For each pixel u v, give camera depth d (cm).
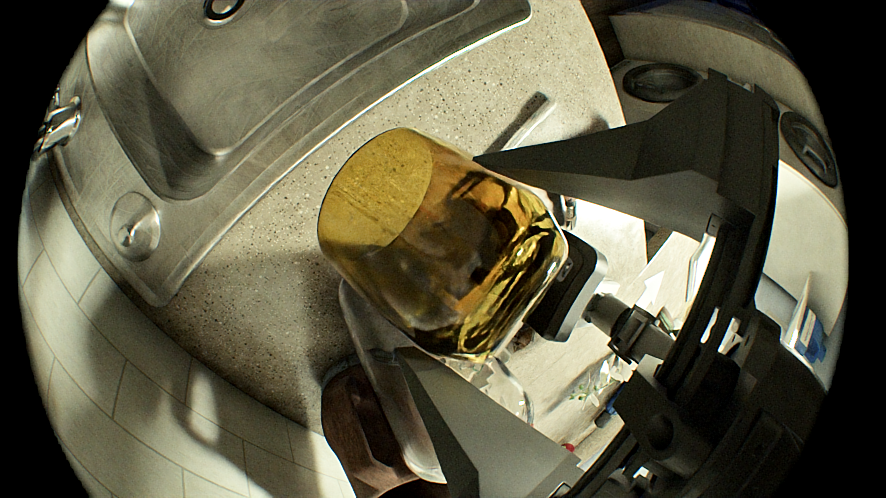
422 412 10.3
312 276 31.4
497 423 10.4
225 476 20.4
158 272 23.6
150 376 20.2
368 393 30.8
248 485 22.1
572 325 36.6
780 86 46.3
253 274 28.7
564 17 29.0
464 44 26.7
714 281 5.6
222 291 27.9
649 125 6.0
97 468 6.3
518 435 10.3
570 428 79.6
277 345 32.9
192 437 20.4
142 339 21.9
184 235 23.8
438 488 30.1
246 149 27.3
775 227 64.2
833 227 24.1
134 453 12.2
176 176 25.4
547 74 31.9
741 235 5.1
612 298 49.5
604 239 47.9
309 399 37.8
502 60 29.3
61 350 9.0
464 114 30.5
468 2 26.2
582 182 8.2
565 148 8.0
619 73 130.1
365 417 29.2
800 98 32.2
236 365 31.6
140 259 21.7
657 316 72.4
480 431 9.7
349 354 37.3
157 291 24.2
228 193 24.4
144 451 13.5
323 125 25.6
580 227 44.2
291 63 34.9
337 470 37.4
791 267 60.1
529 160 8.9
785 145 47.5
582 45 31.6
